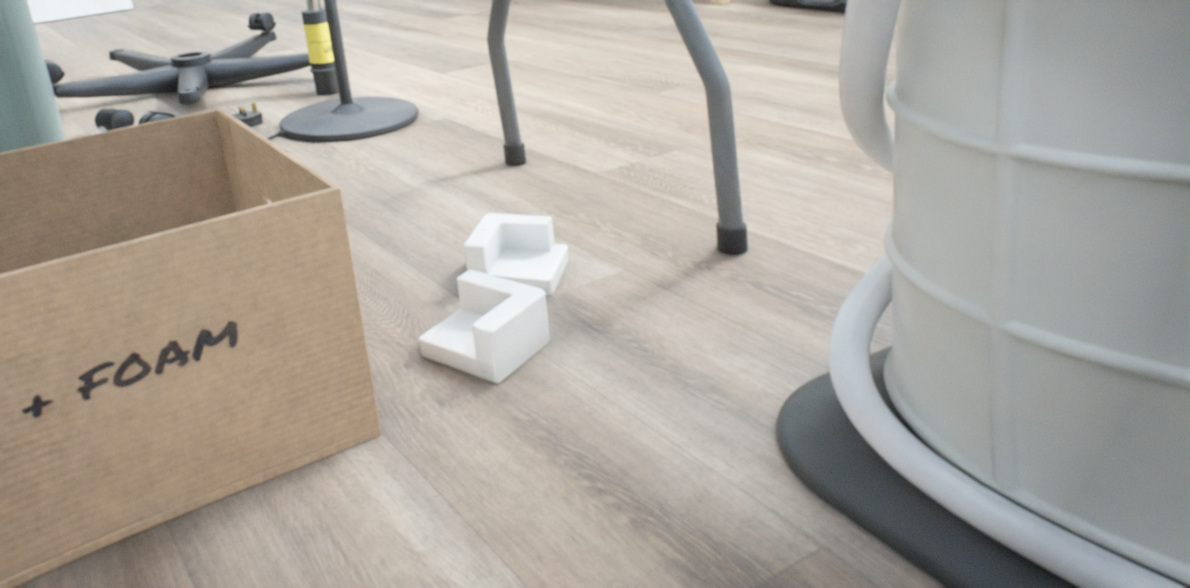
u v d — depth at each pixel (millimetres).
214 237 630
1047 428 529
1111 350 493
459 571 593
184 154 916
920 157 557
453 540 618
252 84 1954
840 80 579
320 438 706
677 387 759
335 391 703
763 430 698
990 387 543
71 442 618
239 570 612
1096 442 515
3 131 1405
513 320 791
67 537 632
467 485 667
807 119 1389
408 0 2892
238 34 2572
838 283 902
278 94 1845
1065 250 490
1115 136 459
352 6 2879
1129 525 522
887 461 595
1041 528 533
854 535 599
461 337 826
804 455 652
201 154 924
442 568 596
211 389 655
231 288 645
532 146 1379
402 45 2209
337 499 666
